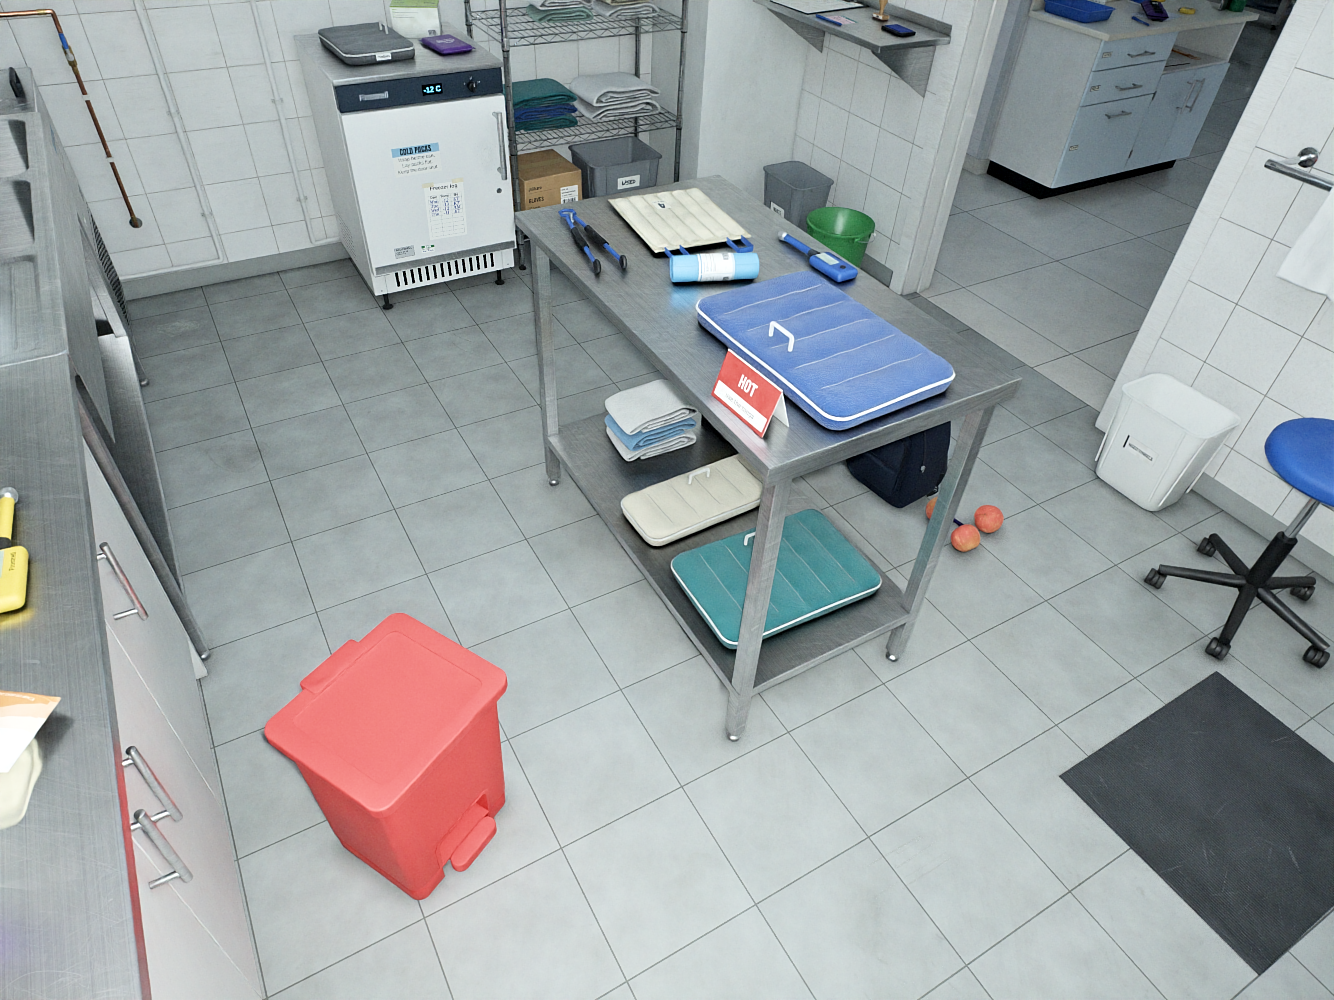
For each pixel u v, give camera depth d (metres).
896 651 2.189
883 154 3.531
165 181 3.209
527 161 3.701
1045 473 2.835
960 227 4.242
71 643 1.058
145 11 2.879
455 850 1.743
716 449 2.534
